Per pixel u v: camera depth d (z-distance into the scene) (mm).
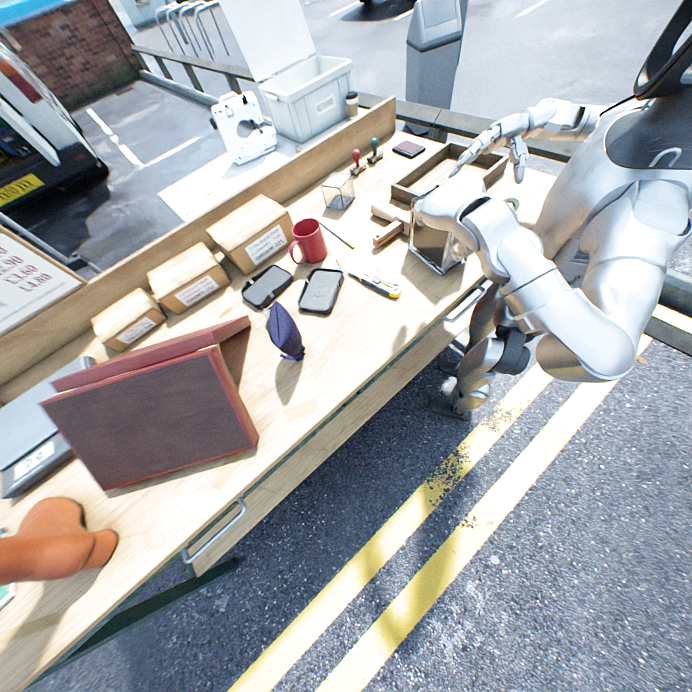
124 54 6193
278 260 794
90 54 5900
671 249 281
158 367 446
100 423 470
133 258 754
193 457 500
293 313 678
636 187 307
